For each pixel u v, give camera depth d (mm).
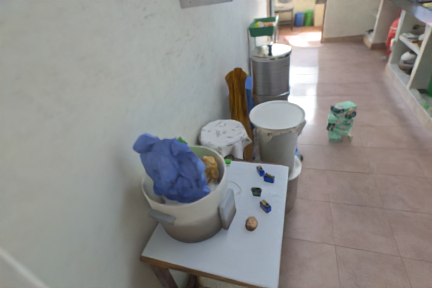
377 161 1812
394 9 3235
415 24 2385
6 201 433
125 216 752
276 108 1312
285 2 4904
